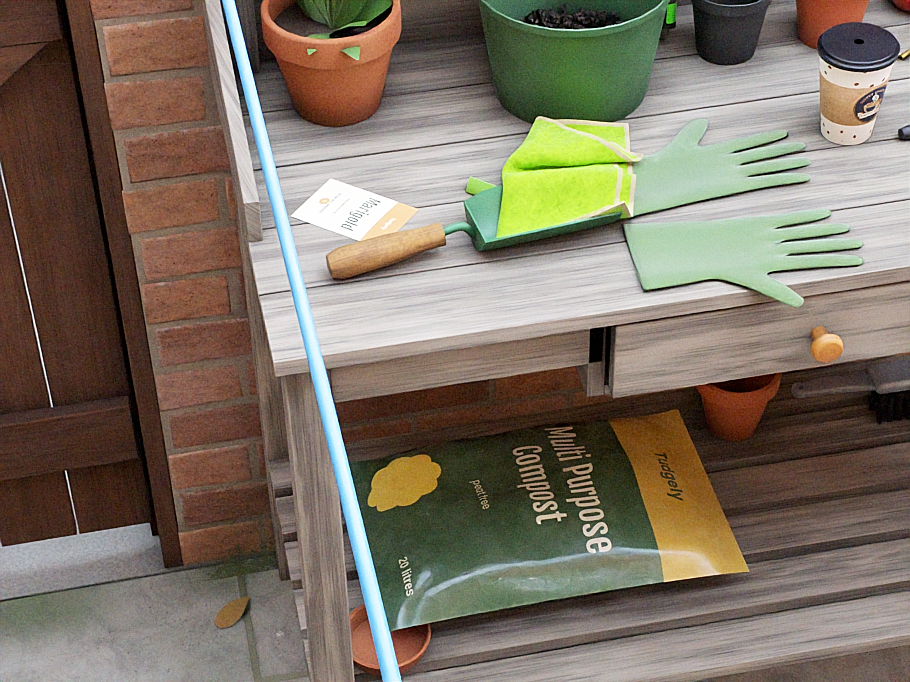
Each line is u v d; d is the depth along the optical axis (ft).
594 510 7.880
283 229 1.847
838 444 8.634
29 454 8.676
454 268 6.420
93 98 7.485
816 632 7.823
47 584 9.155
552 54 6.743
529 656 7.754
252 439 8.785
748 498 8.387
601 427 8.350
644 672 7.684
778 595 7.973
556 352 6.426
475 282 6.363
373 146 6.952
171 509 8.966
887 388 8.581
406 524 7.962
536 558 7.772
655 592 7.995
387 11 7.018
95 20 7.270
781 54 7.338
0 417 8.579
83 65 7.385
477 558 7.756
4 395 8.537
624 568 7.810
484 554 7.762
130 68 7.417
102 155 7.657
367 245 6.342
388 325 6.208
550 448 8.181
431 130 7.020
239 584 9.141
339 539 6.748
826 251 6.445
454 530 7.868
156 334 8.280
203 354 8.396
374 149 6.938
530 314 6.235
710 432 8.700
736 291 6.300
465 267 6.423
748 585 8.016
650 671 7.687
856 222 6.558
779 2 7.612
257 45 7.251
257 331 8.128
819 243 6.439
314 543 6.735
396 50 7.421
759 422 8.743
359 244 6.349
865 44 6.702
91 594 9.109
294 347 6.137
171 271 8.071
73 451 8.717
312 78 6.857
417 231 6.381
